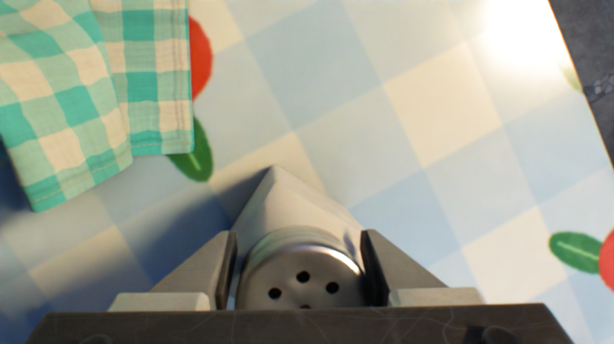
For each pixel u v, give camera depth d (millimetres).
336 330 72
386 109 207
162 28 189
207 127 199
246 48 196
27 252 196
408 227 217
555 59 214
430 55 207
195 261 116
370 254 125
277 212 140
